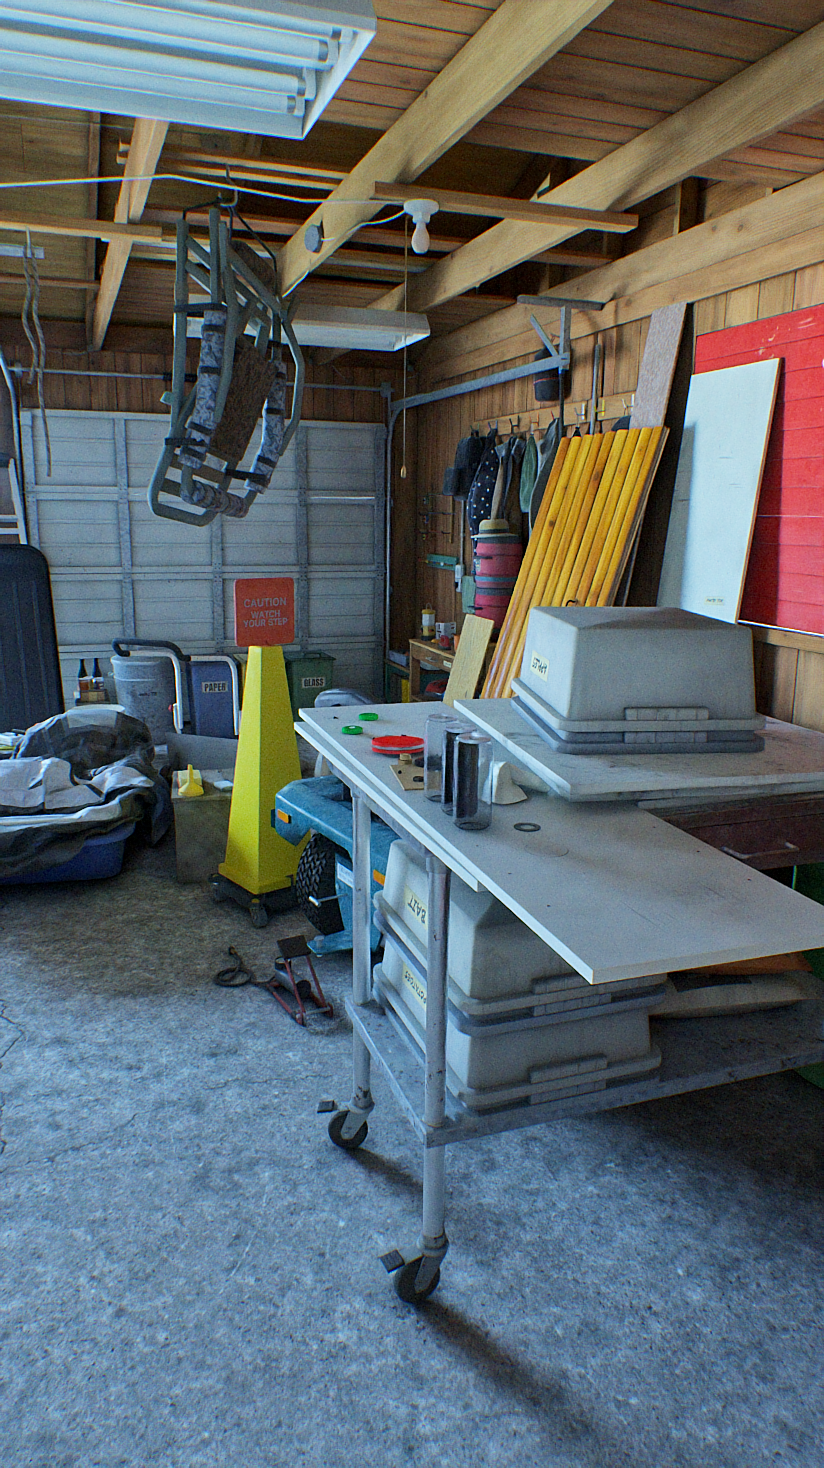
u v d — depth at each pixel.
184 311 3.368
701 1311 1.974
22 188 5.202
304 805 3.209
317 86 2.243
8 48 1.979
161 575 6.912
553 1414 1.743
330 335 5.279
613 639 1.947
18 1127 2.525
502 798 1.789
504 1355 1.864
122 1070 2.787
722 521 3.955
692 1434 1.709
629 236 4.769
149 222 5.597
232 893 3.907
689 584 4.142
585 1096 1.977
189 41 2.016
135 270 5.069
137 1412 1.735
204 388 3.343
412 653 6.611
